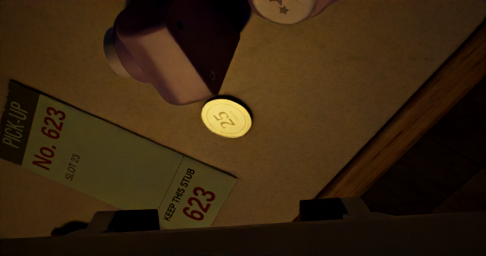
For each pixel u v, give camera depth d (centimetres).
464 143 156.6
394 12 31.4
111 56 32.8
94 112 39.1
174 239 13.5
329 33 32.8
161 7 30.1
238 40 33.4
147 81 33.0
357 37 32.6
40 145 41.6
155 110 38.1
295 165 38.4
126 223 17.9
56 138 41.0
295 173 38.8
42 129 40.7
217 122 37.4
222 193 40.9
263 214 41.4
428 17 31.2
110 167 41.6
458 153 158.7
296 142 37.4
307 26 32.8
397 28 31.9
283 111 36.2
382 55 32.9
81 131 40.2
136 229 17.7
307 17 26.9
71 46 36.5
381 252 12.4
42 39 36.6
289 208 40.6
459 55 32.1
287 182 39.3
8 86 39.1
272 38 33.6
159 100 37.5
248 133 37.7
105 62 36.7
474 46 31.6
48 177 43.3
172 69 30.4
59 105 39.2
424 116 34.5
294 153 37.9
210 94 30.8
